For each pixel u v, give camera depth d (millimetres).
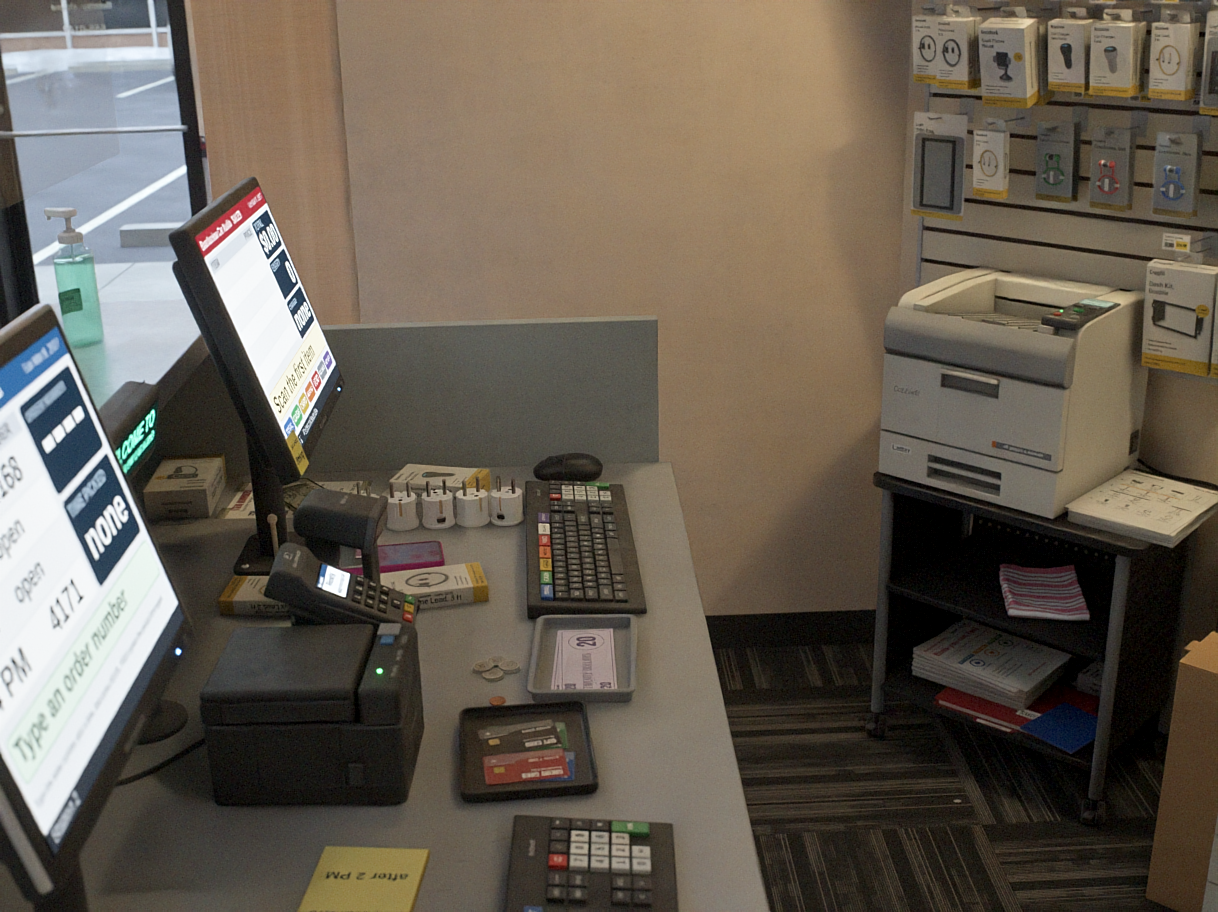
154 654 1143
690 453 3507
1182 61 2622
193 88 6134
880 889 2742
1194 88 2665
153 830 1361
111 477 1157
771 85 3205
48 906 1096
